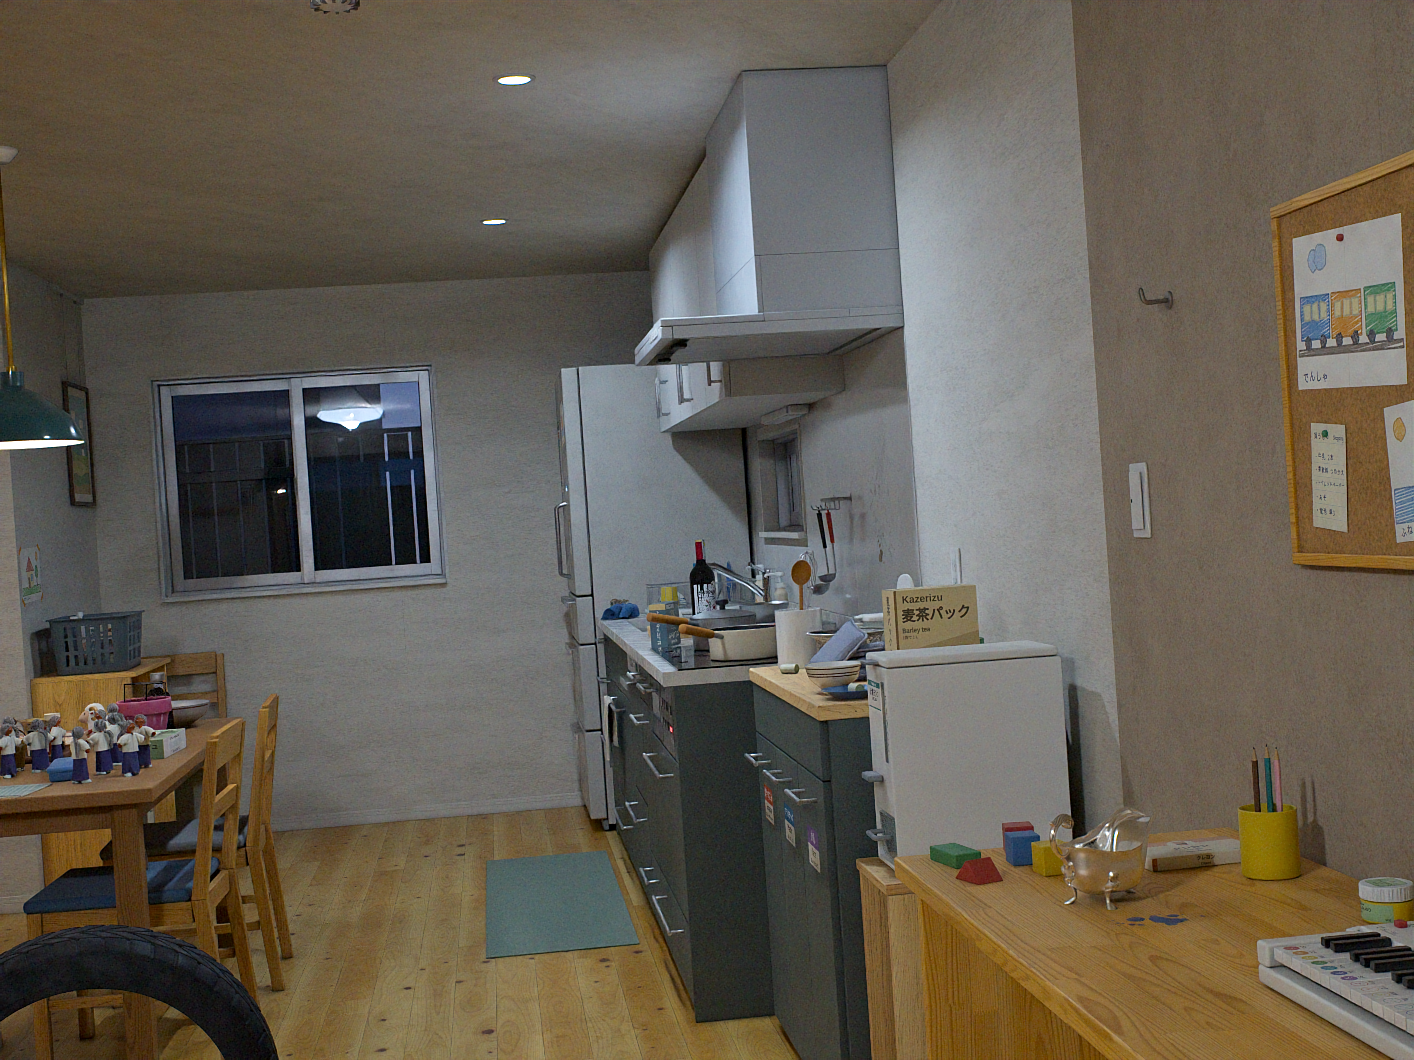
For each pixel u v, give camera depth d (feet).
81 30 12.031
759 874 14.310
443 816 25.272
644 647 17.041
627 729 19.792
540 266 24.511
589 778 23.184
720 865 14.273
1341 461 7.141
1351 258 6.957
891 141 14.460
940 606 11.560
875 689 10.723
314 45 12.775
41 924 13.726
